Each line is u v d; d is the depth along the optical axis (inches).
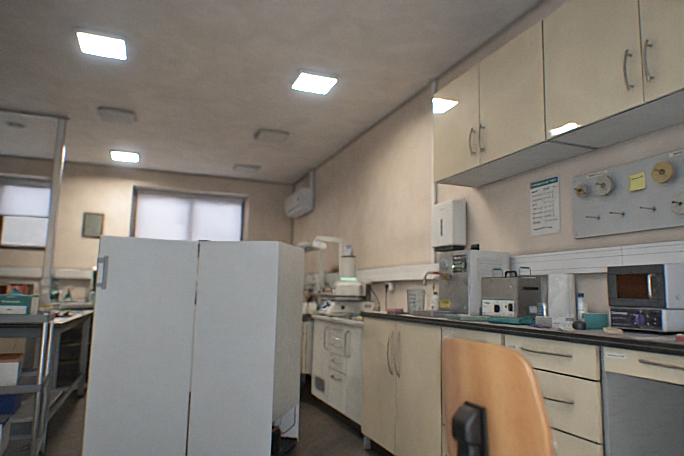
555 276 84.50
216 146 232.64
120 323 112.50
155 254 117.86
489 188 126.82
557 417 69.74
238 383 116.22
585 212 96.95
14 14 123.64
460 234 134.00
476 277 109.62
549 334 71.11
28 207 265.29
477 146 111.09
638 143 87.96
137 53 142.64
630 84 75.49
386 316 120.58
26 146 239.77
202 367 118.39
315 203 266.43
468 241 133.79
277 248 118.64
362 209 204.64
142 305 115.29
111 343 111.16
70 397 184.56
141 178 278.46
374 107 179.72
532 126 94.94
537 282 98.71
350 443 135.56
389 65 146.56
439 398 97.96
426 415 102.03
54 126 209.02
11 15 124.13
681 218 79.11
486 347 41.96
